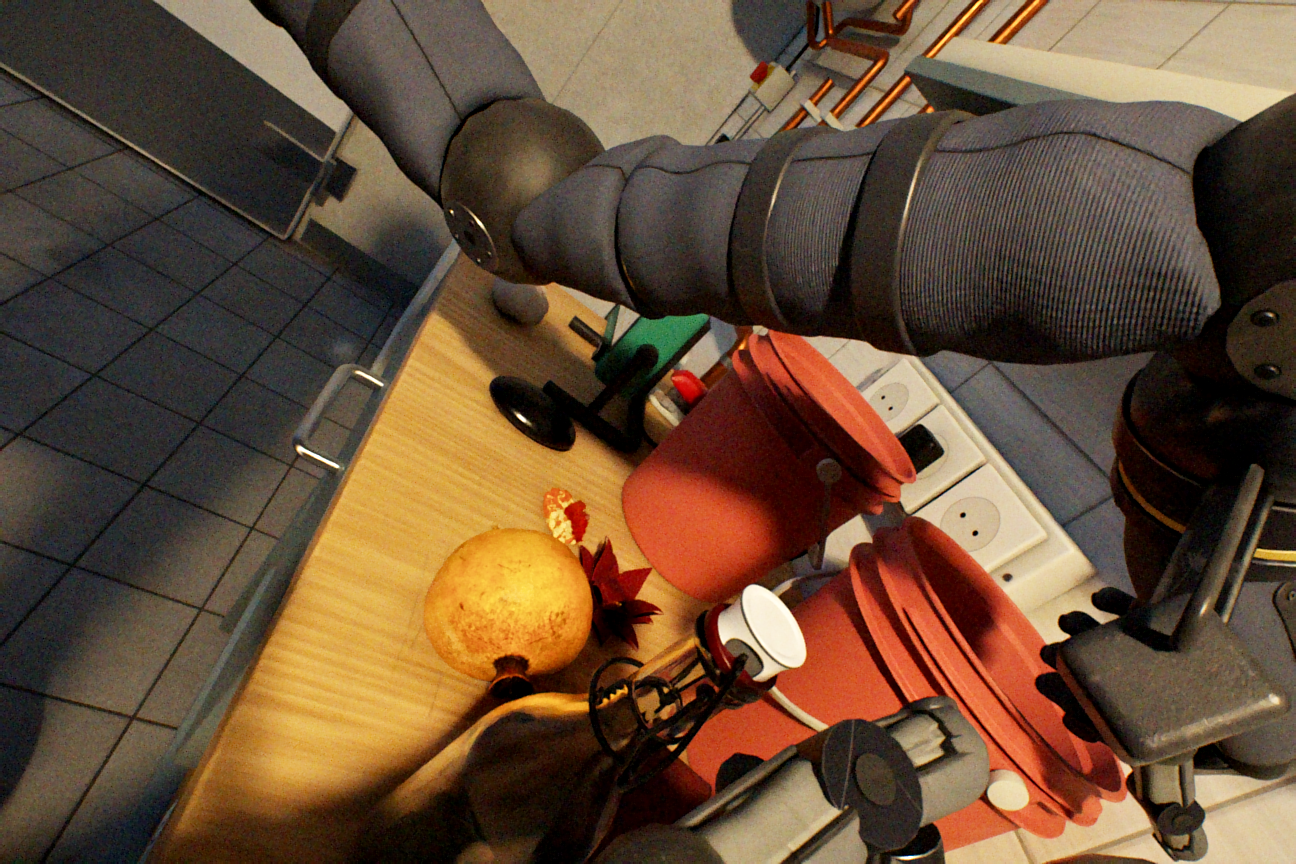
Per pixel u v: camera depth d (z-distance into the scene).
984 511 0.499
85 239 1.433
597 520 0.504
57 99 1.634
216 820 0.222
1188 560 0.129
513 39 1.687
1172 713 0.102
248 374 1.495
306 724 0.262
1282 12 0.577
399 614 0.326
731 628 0.162
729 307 0.228
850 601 0.350
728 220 0.209
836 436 0.422
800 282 0.195
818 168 0.186
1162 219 0.128
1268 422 0.130
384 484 0.377
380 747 0.276
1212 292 0.124
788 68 1.543
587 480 0.533
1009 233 0.147
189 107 1.665
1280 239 0.115
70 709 0.888
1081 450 0.517
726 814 0.083
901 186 0.164
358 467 0.372
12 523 0.985
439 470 0.417
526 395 0.513
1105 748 0.344
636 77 1.762
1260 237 0.117
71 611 0.962
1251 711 0.097
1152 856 0.364
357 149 1.828
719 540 0.480
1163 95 0.385
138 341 1.352
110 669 0.948
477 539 0.312
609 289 0.271
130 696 0.943
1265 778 0.204
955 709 0.105
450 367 0.505
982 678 0.285
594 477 0.544
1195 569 0.127
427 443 0.427
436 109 0.294
